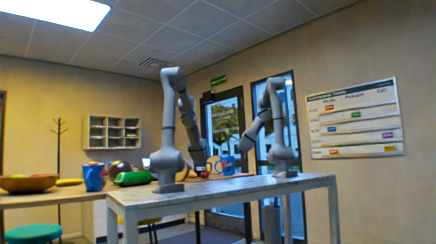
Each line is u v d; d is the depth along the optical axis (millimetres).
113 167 1214
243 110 3533
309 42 2850
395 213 2120
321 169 2671
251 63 3471
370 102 2337
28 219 3095
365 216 2309
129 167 1240
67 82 3692
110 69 4063
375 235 2225
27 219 3087
